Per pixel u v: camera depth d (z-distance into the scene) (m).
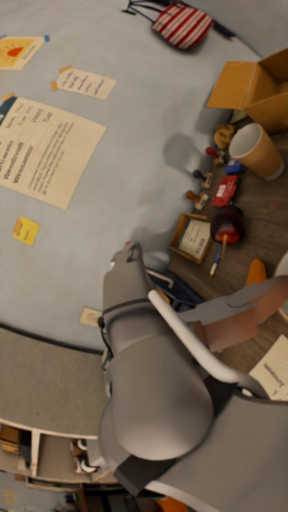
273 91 0.341
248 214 0.412
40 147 0.476
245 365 0.293
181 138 0.592
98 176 0.560
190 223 0.619
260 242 0.360
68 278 0.626
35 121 0.440
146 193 0.620
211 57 0.493
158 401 0.052
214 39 0.452
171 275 0.612
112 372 0.077
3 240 0.523
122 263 0.165
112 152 0.548
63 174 0.525
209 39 0.450
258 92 0.333
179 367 0.065
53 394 0.434
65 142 0.495
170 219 0.670
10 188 0.484
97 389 0.533
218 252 0.461
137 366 0.070
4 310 0.583
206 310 0.114
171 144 0.590
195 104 0.561
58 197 0.542
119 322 0.104
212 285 0.458
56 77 0.401
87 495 0.912
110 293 0.121
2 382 0.369
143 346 0.080
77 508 0.647
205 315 0.110
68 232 0.584
